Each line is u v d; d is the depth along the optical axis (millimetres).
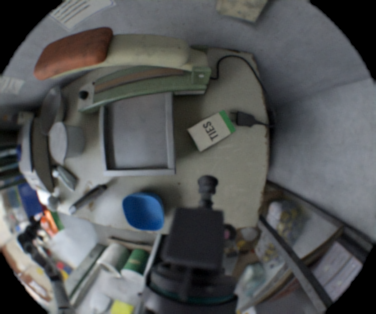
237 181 270
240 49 210
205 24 136
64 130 186
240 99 238
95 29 51
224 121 215
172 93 204
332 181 270
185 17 116
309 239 337
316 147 377
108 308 400
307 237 358
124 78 181
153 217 283
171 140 203
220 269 59
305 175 466
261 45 169
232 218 287
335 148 251
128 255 1202
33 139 182
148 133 218
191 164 266
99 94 195
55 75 68
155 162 226
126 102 208
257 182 269
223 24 129
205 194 116
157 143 220
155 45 100
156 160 226
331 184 275
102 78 188
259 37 142
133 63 117
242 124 234
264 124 233
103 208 295
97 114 251
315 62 123
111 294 622
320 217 309
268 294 178
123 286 805
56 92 196
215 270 56
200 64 145
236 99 239
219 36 172
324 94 242
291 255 183
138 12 84
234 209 283
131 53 97
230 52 215
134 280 872
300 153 506
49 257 1738
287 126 596
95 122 254
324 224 268
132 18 96
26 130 154
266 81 358
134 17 95
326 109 261
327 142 298
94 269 863
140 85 193
